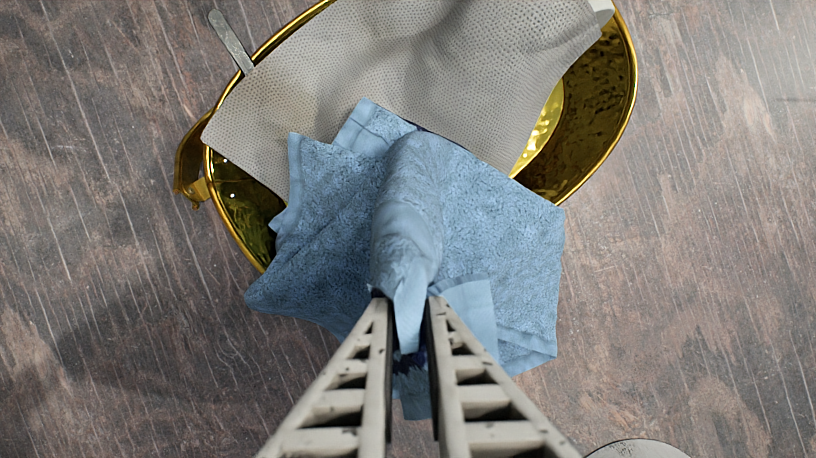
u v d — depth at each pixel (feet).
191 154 0.988
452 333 0.297
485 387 0.245
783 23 1.151
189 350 1.114
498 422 0.220
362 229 0.867
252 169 0.982
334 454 0.210
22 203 1.089
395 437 1.140
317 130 0.954
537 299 1.005
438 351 0.278
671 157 1.149
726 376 1.170
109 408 1.110
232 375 1.120
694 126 1.149
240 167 0.961
